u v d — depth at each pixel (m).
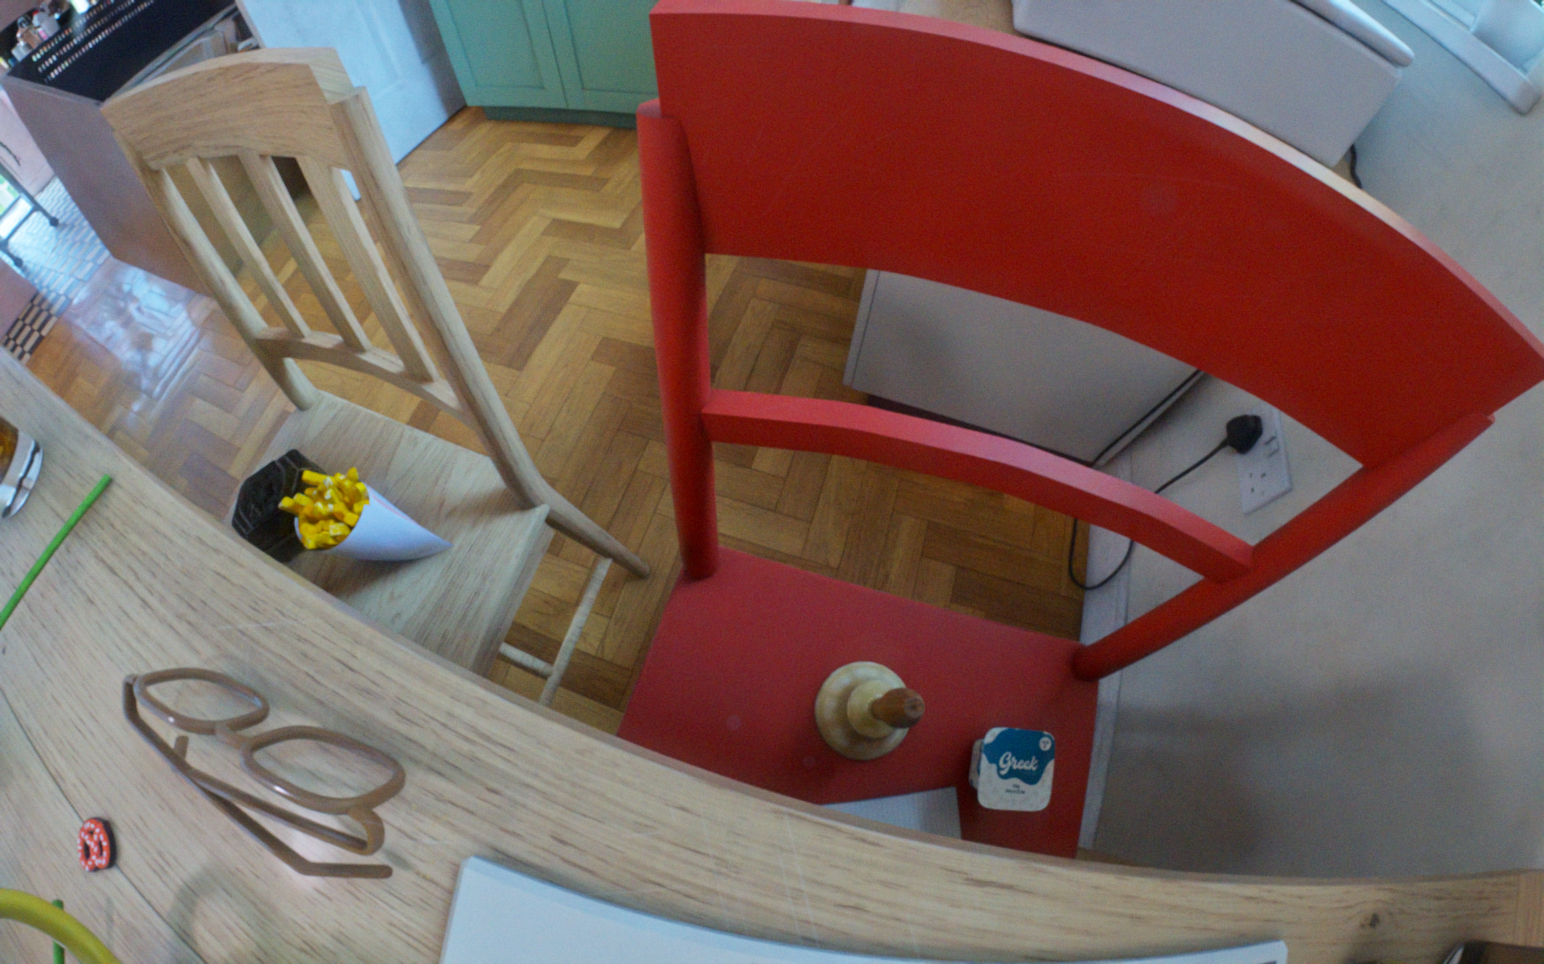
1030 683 0.440
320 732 0.140
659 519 0.981
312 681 0.154
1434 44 0.264
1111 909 0.131
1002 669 0.446
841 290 1.238
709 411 0.292
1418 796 0.231
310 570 0.458
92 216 0.881
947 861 0.140
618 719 0.827
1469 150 0.251
